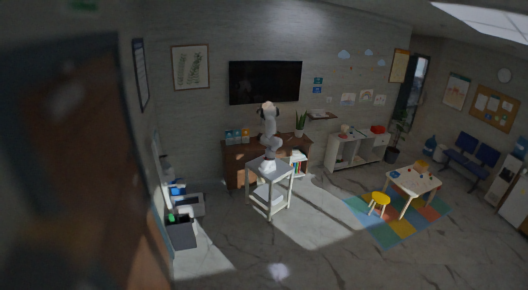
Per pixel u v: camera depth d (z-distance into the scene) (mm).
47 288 221
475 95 3280
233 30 2369
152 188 1854
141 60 1811
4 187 276
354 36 2909
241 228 2589
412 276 1975
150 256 1336
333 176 3610
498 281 1665
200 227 2547
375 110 3763
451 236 2412
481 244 2210
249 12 2321
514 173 2530
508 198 2469
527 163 2399
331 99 3302
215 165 3177
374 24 2909
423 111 4638
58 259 272
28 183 347
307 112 3279
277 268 2137
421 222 2677
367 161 3879
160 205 2081
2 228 247
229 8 2226
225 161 2787
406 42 3268
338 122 3587
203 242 2359
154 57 2206
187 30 2195
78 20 624
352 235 2539
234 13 2273
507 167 2596
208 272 2034
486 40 2144
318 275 2069
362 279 2006
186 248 2234
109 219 834
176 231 2064
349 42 2932
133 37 1526
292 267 2153
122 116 1232
